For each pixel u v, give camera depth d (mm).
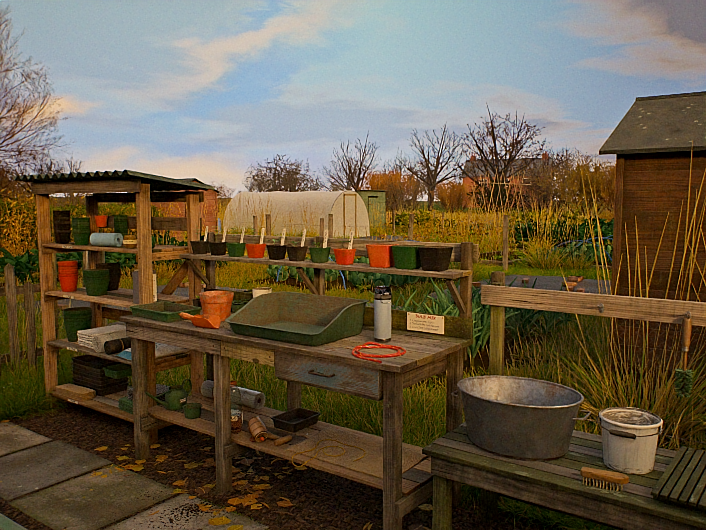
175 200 4297
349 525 2957
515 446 2448
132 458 3727
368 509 3112
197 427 3483
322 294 3584
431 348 2850
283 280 11641
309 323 3378
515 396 2773
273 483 3401
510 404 2408
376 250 3128
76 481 3419
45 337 4575
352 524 2959
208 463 3654
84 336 4384
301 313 3412
